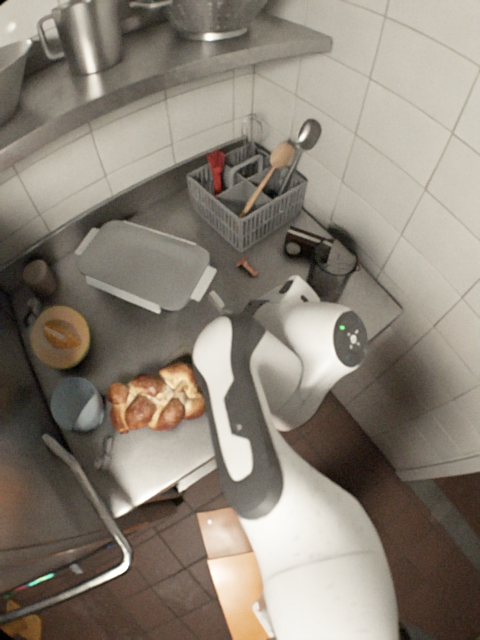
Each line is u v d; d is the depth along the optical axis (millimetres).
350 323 428
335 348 413
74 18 322
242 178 912
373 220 839
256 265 929
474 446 921
